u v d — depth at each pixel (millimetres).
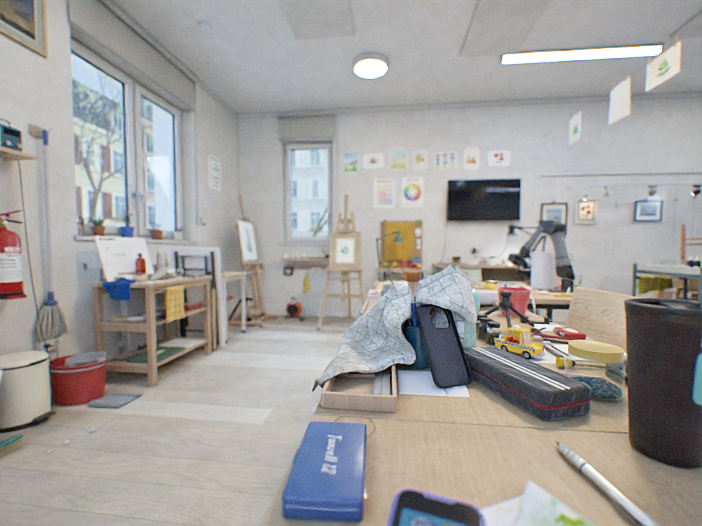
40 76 2024
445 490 306
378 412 454
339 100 4226
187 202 3659
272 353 2977
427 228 4426
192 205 3654
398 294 657
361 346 691
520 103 4183
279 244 4670
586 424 422
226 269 4391
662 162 4035
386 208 4479
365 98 4169
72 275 2249
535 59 3180
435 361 549
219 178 4186
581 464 327
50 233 2041
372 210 4504
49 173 2088
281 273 4709
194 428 1714
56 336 2141
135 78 2948
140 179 3007
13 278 1748
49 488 1270
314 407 1951
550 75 3599
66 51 2186
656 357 339
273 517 274
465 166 4322
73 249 2255
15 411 1672
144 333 2800
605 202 4139
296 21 2715
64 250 2191
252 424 1757
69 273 2227
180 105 3505
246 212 4726
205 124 3860
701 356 318
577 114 3446
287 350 3068
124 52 2646
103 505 1188
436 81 3743
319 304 4665
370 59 3211
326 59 3316
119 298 2206
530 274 2064
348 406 461
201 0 2523
